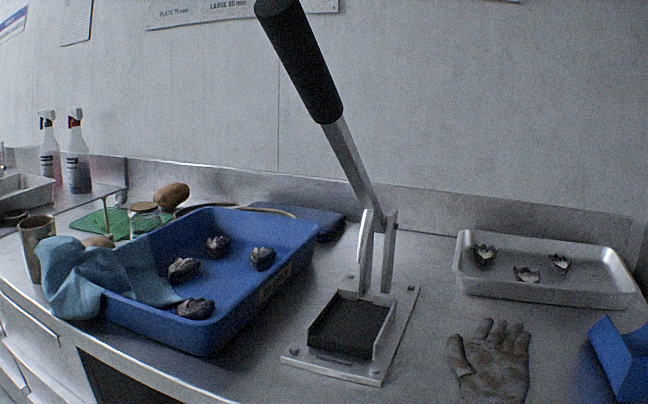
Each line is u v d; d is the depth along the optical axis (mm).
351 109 965
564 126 803
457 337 540
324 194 1024
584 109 776
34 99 1408
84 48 1228
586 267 758
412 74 895
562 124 803
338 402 438
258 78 1027
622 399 367
